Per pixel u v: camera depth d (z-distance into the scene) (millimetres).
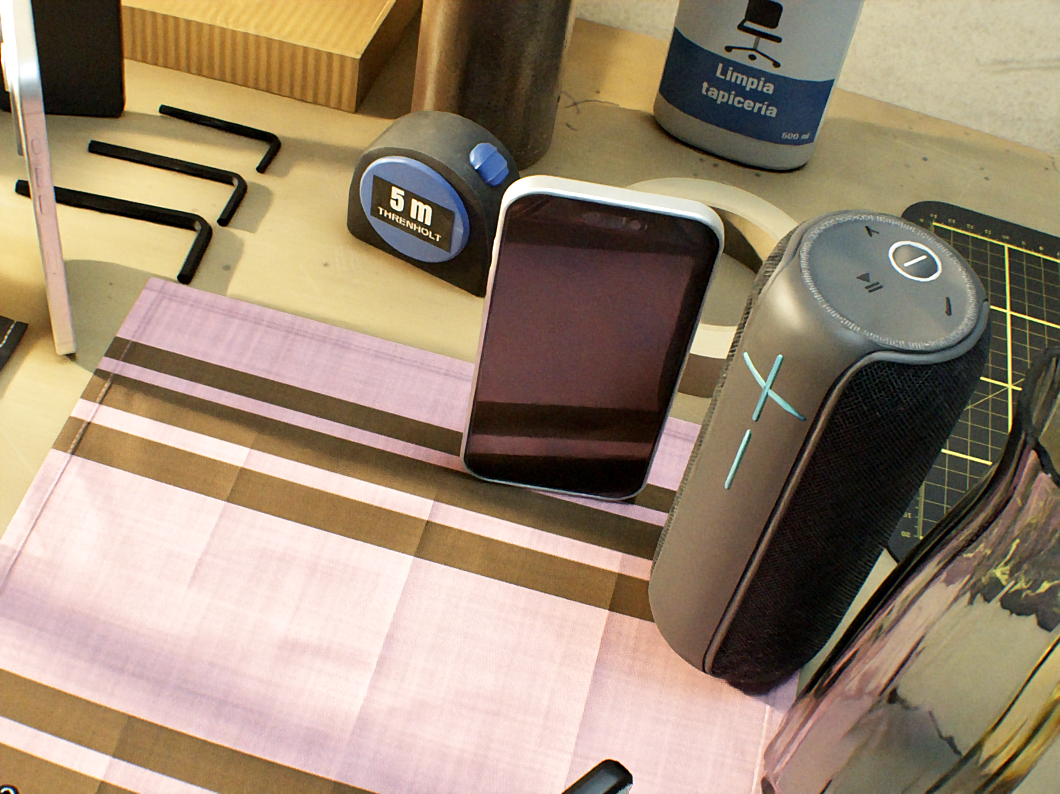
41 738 454
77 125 659
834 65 651
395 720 479
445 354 593
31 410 545
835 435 389
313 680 485
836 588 449
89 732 458
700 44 659
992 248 685
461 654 500
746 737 492
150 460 536
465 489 548
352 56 663
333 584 512
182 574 505
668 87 690
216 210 632
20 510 513
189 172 643
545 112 657
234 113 678
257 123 675
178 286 597
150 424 548
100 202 619
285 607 503
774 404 395
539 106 649
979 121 776
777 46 643
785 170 705
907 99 779
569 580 527
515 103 639
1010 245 688
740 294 641
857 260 393
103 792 445
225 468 539
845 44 643
